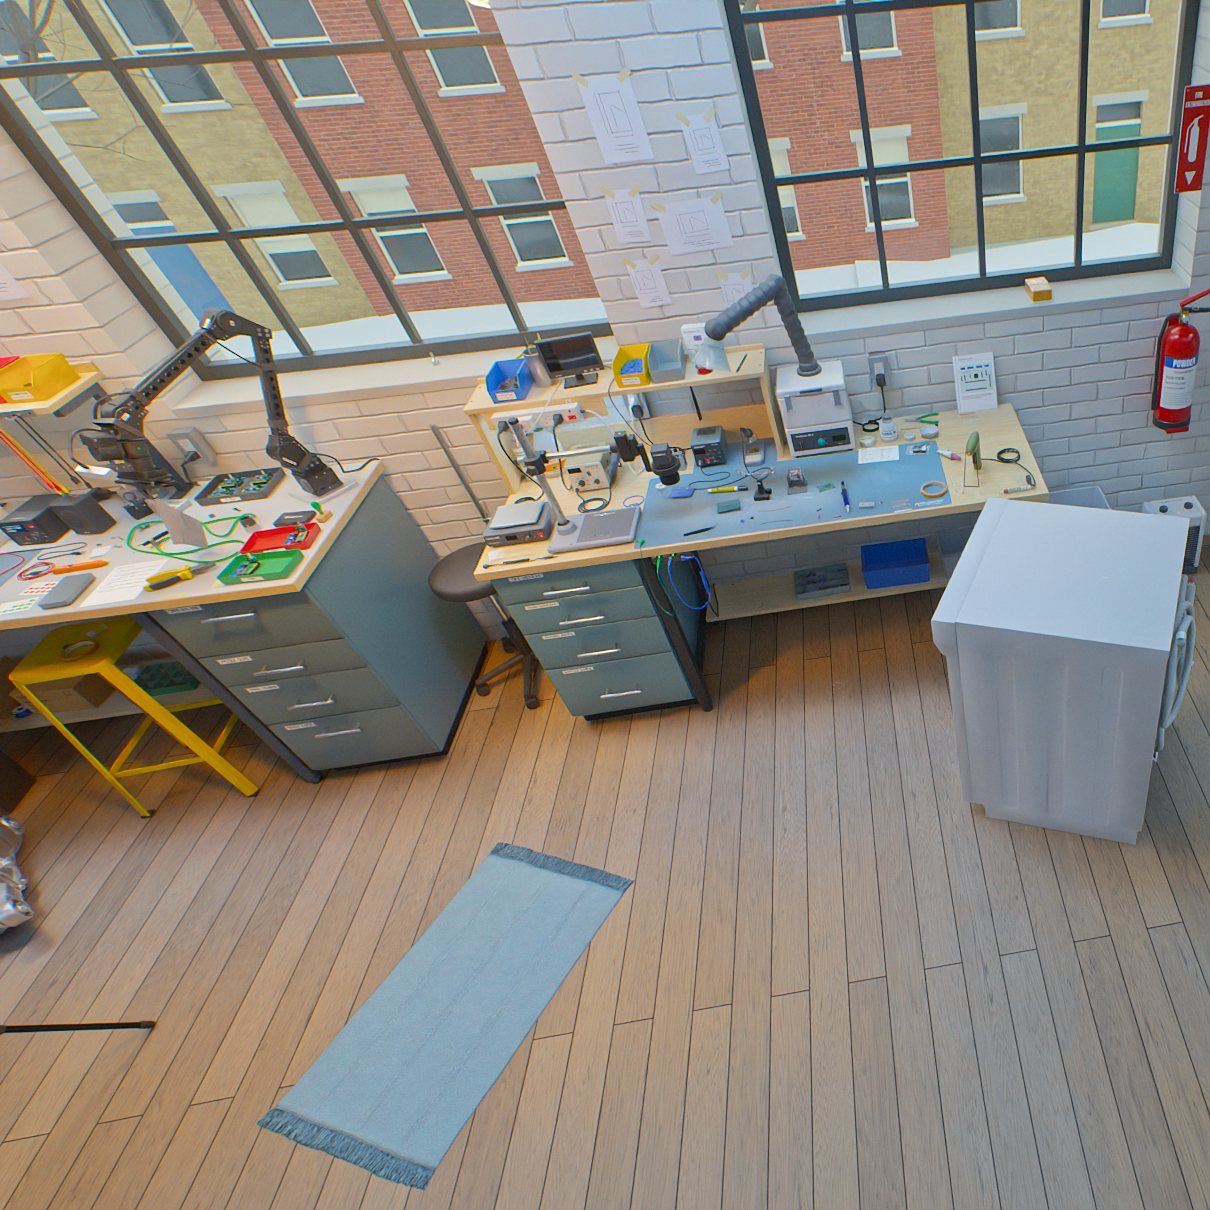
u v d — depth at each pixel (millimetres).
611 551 2657
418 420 2927
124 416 2311
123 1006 2503
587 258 2658
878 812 2849
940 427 3112
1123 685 2198
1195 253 2959
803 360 2857
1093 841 2715
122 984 2555
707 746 3111
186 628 2543
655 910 2625
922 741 3068
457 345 2968
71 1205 2128
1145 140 2874
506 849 2823
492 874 2754
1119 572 2306
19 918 2578
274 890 2764
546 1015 2399
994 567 2356
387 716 2908
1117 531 2446
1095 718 2318
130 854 2908
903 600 3661
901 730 3113
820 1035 2312
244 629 2576
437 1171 2122
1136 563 2331
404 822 2936
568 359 2738
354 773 3117
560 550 2653
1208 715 3077
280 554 2540
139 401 2351
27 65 2323
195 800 3068
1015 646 2203
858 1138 2118
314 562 2561
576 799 2965
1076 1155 2061
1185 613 2586
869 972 2437
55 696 3105
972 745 2553
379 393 2842
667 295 2771
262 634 2599
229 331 2467
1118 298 3026
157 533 2697
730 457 3040
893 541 3618
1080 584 2279
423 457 3021
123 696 3203
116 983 2559
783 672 3376
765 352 2914
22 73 2332
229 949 2617
